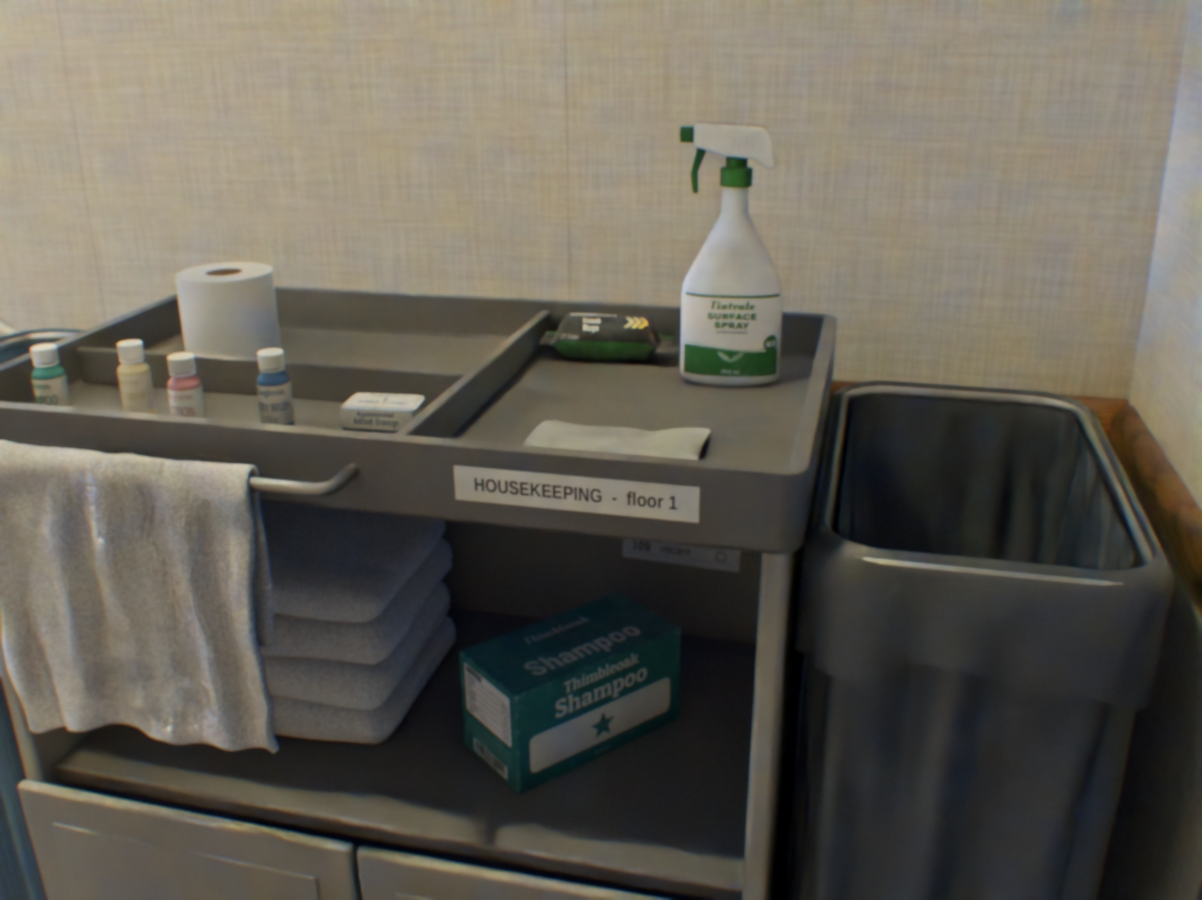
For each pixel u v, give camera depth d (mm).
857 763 937
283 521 1287
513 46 1309
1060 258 1255
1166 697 1057
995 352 1309
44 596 979
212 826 1109
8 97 1483
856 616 870
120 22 1408
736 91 1270
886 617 864
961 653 857
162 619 955
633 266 1372
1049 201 1235
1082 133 1202
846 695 913
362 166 1405
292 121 1404
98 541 936
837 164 1274
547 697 1129
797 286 1335
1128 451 1196
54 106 1472
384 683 1185
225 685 965
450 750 1216
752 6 1233
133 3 1395
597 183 1345
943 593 846
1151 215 1216
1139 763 1127
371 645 1163
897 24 1206
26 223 1547
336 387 1140
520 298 1351
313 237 1455
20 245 1562
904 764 935
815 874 988
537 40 1300
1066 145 1211
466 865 1054
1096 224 1233
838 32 1223
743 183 1116
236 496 886
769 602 882
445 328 1379
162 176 1473
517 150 1353
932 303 1306
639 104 1300
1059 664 842
